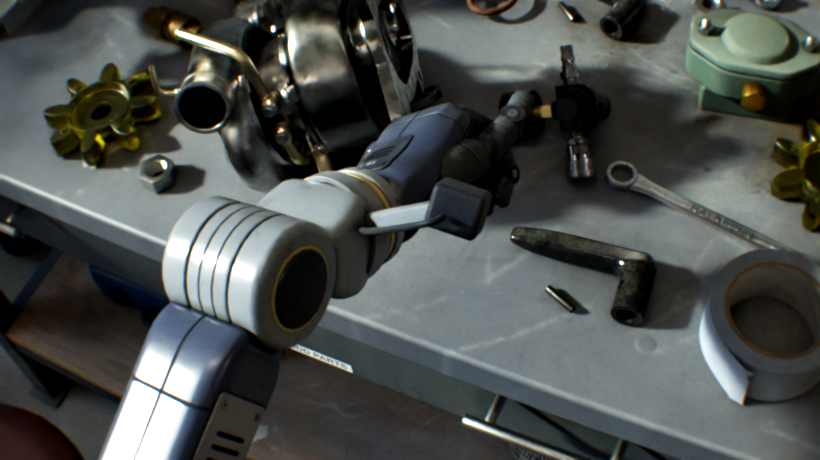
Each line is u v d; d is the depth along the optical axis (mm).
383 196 536
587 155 805
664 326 732
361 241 511
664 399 695
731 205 797
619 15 908
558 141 852
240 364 449
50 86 951
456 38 941
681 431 678
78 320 1556
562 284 762
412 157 566
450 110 601
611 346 726
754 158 826
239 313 449
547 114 823
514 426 856
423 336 743
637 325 735
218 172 858
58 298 1586
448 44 936
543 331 738
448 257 786
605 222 795
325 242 477
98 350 1518
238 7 857
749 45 799
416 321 752
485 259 782
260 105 738
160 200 844
